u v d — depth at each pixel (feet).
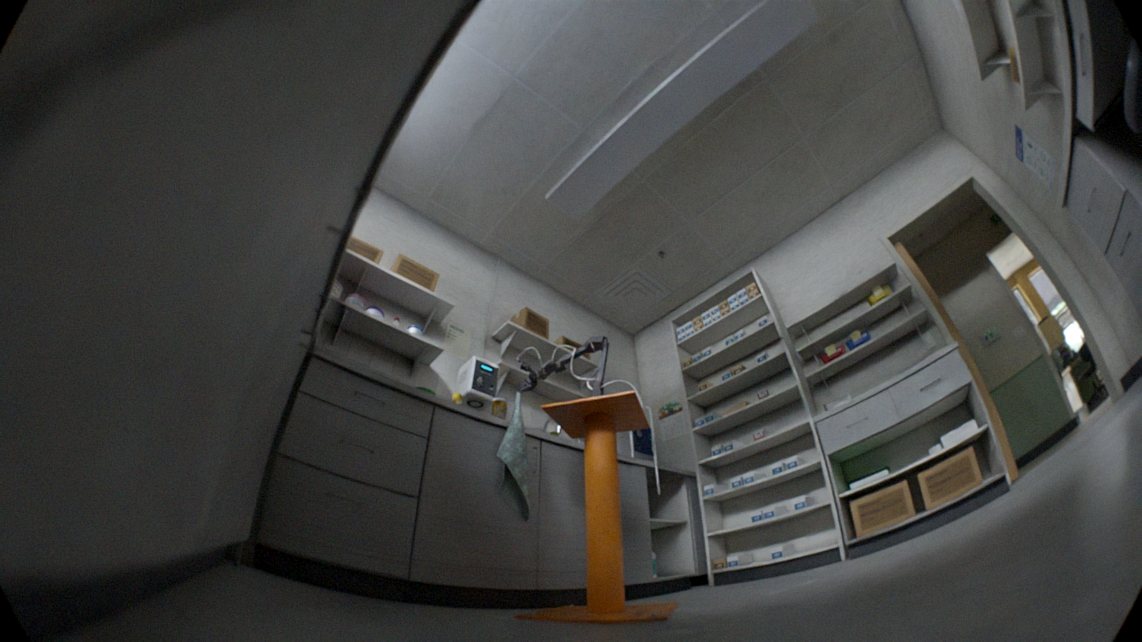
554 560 4.971
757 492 7.647
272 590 1.862
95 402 0.217
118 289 0.250
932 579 1.240
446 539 4.130
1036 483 1.701
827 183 8.376
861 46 5.239
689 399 9.584
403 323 7.518
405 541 3.765
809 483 6.739
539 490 5.536
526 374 8.420
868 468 5.779
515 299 10.372
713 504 8.061
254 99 0.426
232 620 0.860
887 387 5.160
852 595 1.884
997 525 1.422
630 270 11.211
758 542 6.980
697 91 6.681
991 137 4.041
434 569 3.792
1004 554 0.786
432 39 1.444
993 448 3.192
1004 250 12.369
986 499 2.890
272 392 2.166
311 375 3.979
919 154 6.758
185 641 0.424
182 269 0.443
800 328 8.323
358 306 6.273
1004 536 1.049
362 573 3.338
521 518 5.033
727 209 9.370
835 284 8.182
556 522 5.387
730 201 9.159
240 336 0.993
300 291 1.910
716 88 6.580
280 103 0.534
